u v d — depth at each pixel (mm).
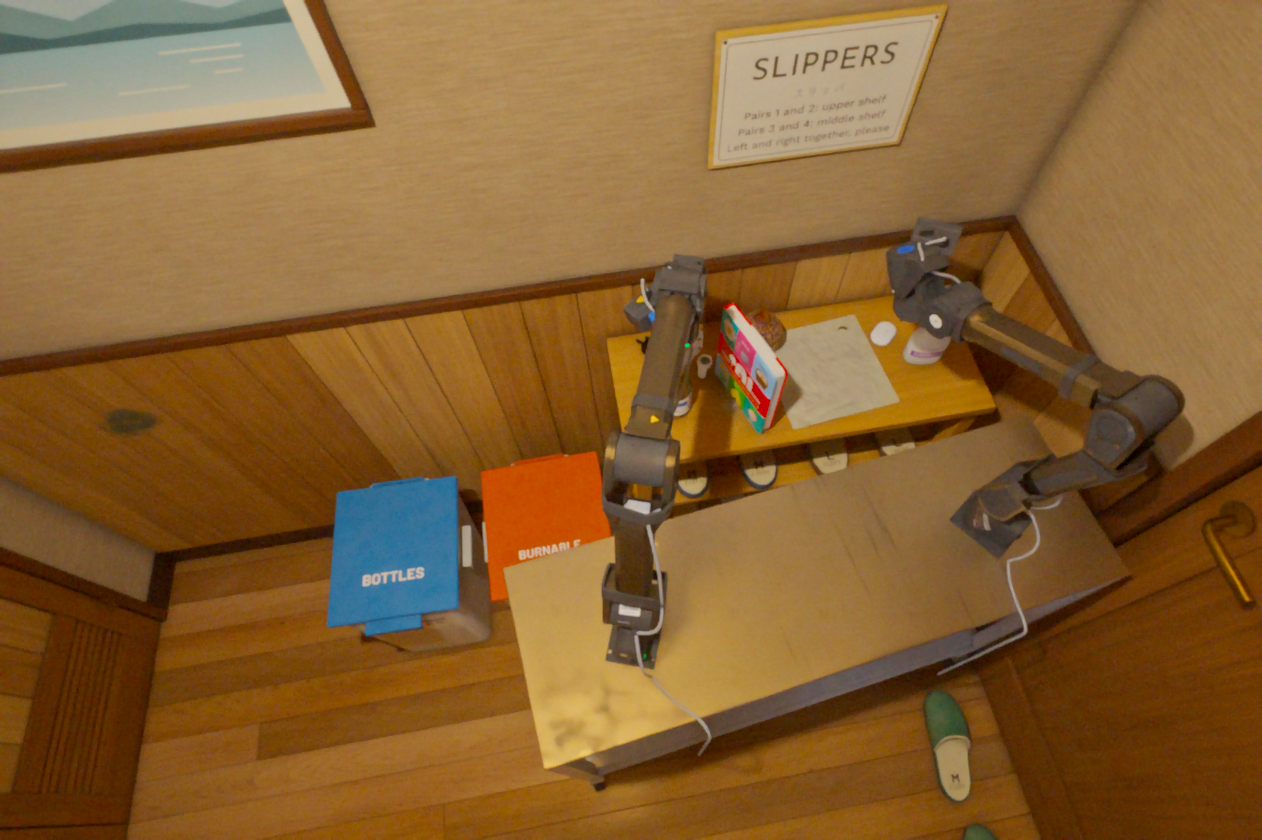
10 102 813
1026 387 1354
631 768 1730
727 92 965
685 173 1090
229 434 1482
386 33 826
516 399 1559
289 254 1092
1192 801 1163
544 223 1129
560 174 1049
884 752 1739
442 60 866
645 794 1702
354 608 1480
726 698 1054
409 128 939
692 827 1667
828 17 905
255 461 1595
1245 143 851
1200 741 1125
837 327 1415
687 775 1720
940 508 1197
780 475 1529
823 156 1108
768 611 1116
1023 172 1220
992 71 1024
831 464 1517
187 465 1560
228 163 937
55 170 903
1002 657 1681
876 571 1145
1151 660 1205
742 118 1007
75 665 1607
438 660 1859
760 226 1223
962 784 1685
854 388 1343
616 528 826
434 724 1784
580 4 836
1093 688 1374
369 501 1598
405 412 1527
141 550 1874
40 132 850
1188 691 1134
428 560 1529
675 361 865
